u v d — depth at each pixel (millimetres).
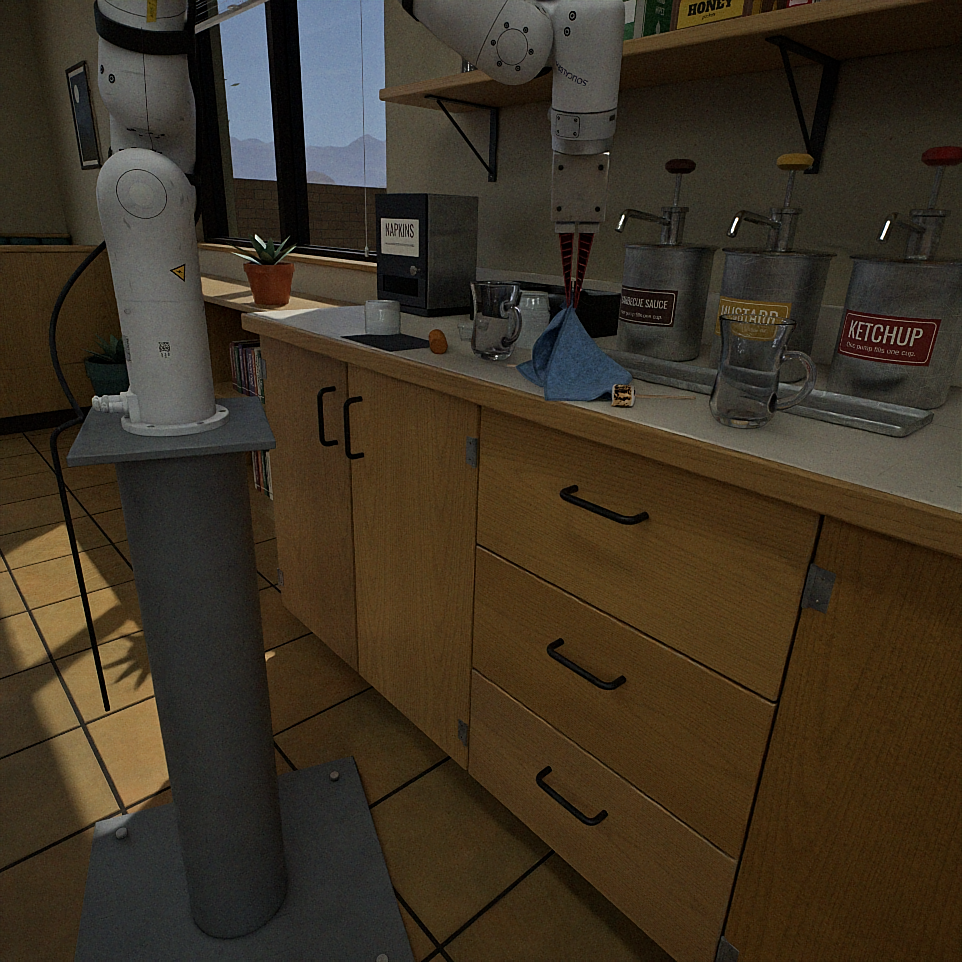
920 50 992
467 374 1008
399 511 1274
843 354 922
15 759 1435
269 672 1734
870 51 1008
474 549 1127
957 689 617
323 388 1339
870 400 875
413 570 1282
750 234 1236
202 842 1007
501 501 1043
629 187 1402
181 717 923
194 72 724
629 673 920
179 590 850
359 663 1548
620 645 921
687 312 1117
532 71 688
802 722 741
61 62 4185
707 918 911
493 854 1257
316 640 1872
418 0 671
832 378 949
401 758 1473
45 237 4812
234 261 2927
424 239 1499
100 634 1864
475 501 1095
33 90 4633
